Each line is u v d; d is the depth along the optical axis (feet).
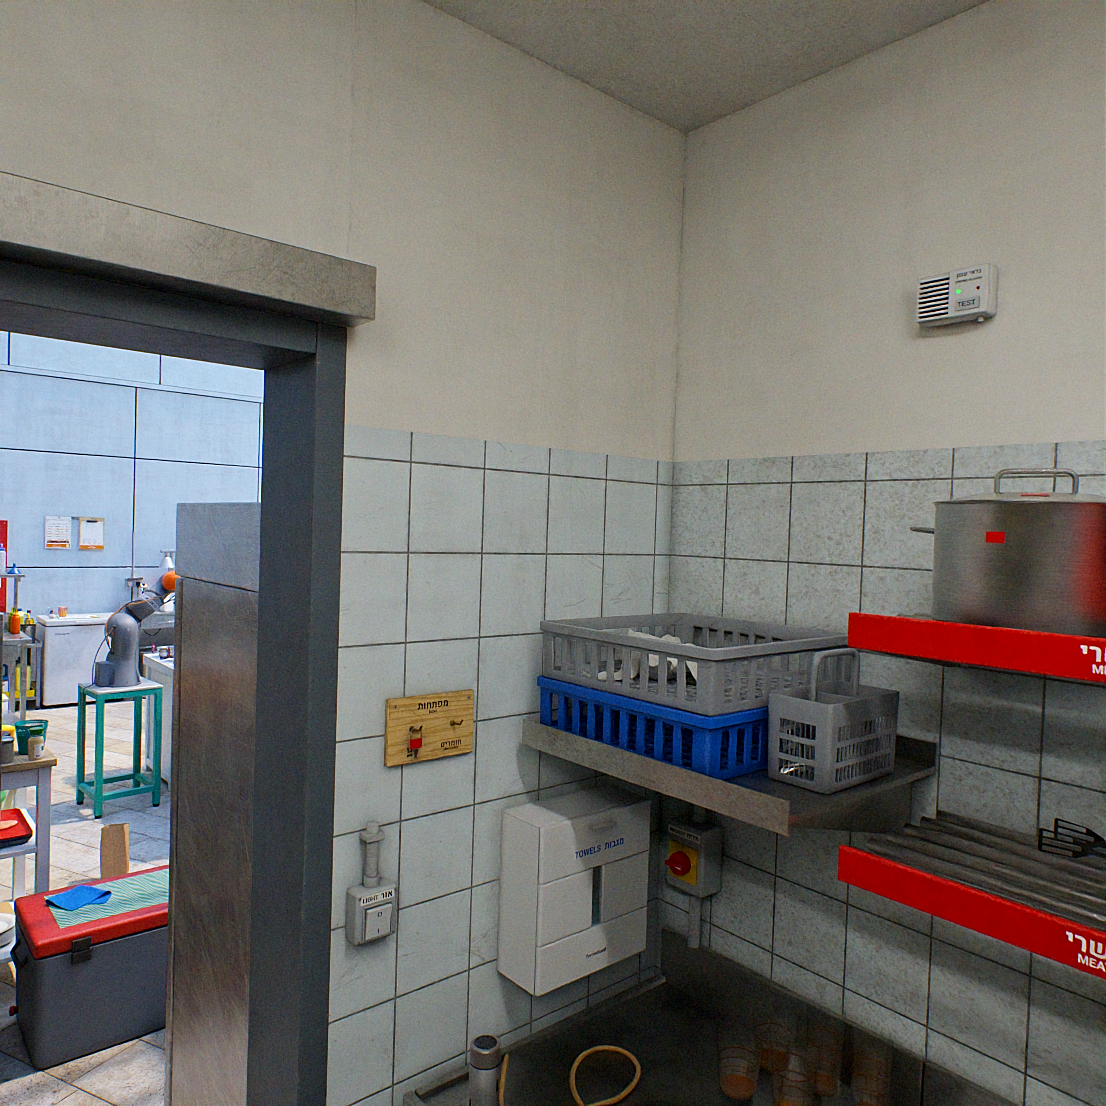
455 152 4.652
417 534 4.590
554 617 5.261
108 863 13.862
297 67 4.051
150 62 3.628
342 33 4.193
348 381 4.292
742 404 5.477
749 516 5.422
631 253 5.575
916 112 4.607
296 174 4.070
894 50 4.707
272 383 4.580
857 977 4.824
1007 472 3.674
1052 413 4.079
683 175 5.876
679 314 5.894
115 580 28.747
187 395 30.023
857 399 4.860
